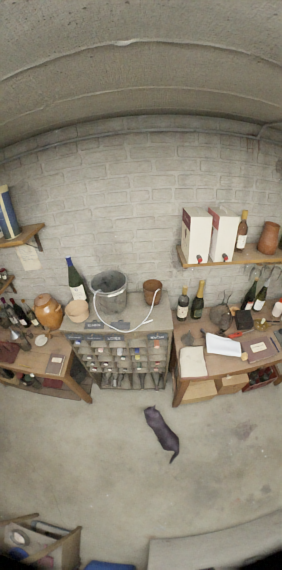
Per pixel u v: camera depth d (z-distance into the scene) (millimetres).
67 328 990
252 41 97
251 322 1015
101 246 1052
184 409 1348
